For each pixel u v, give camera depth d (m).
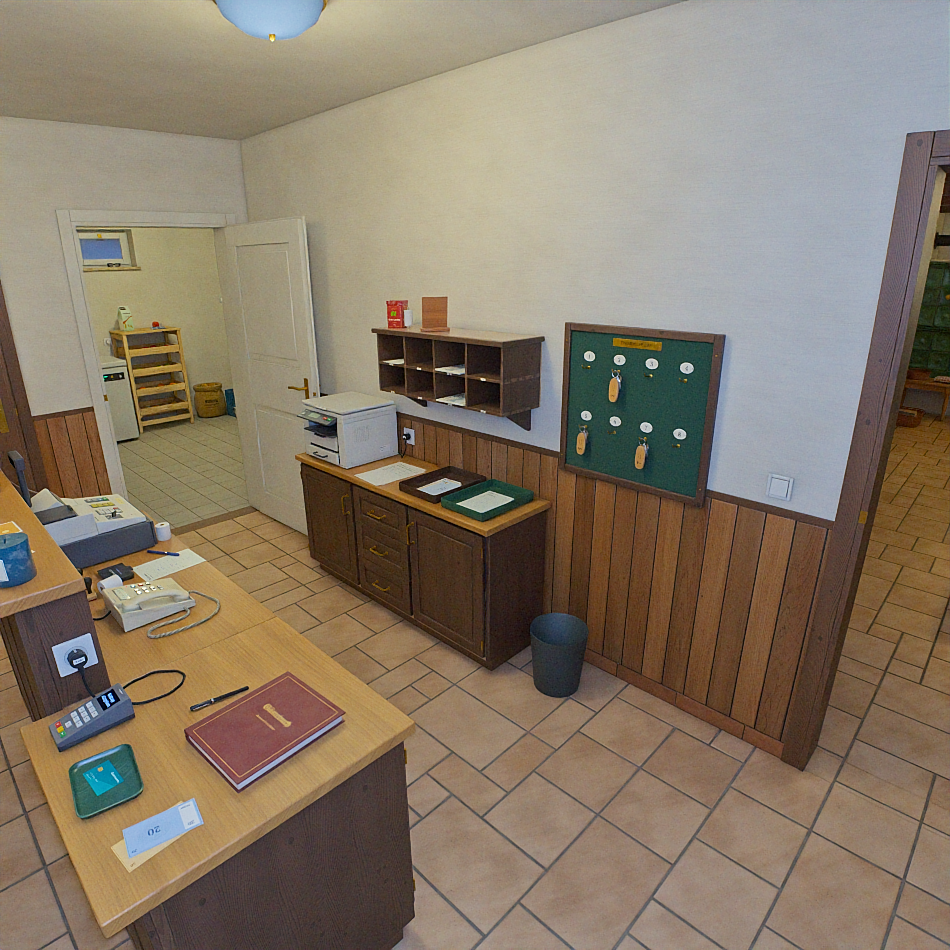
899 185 1.531
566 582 2.742
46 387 3.348
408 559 2.866
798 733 2.111
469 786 2.108
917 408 6.938
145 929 1.000
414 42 2.154
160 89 2.625
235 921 1.134
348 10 1.859
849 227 1.651
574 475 2.560
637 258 2.125
